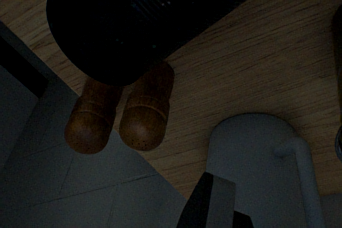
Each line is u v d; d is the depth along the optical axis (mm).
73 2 261
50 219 907
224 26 356
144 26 248
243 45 369
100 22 254
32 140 1248
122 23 250
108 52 268
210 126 466
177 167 543
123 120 345
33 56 1430
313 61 372
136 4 238
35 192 1026
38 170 1095
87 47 269
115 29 254
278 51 369
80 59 278
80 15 260
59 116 1251
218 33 363
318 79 388
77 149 366
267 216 341
